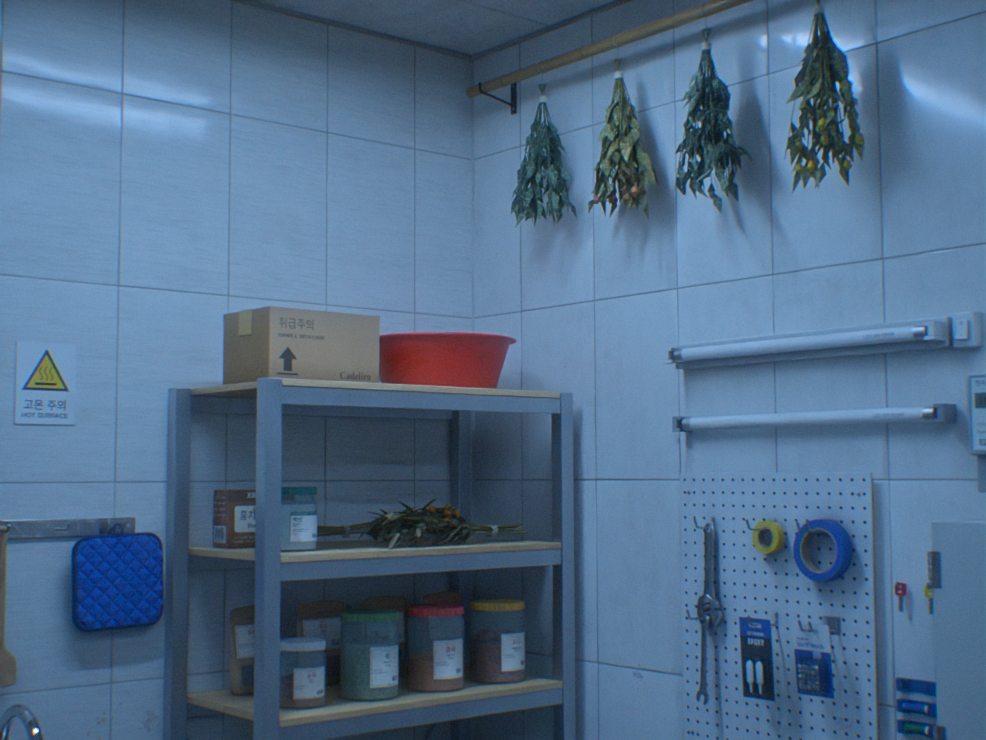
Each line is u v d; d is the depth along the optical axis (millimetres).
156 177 2828
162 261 2825
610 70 3020
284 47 3052
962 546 2167
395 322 3201
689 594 2737
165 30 2864
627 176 2796
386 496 3152
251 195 2972
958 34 2352
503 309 3267
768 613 2581
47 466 2640
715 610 2657
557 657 2951
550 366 3126
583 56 2949
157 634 2765
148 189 2815
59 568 2642
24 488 2608
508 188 3274
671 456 2822
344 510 3075
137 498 2756
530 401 2927
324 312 2728
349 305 3120
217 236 2911
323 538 3034
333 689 2831
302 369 2685
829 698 2465
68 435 2671
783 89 2642
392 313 3197
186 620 2767
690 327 2799
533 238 3194
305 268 3050
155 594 2721
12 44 2649
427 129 3300
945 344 2314
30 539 2609
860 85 2504
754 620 2525
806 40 2605
